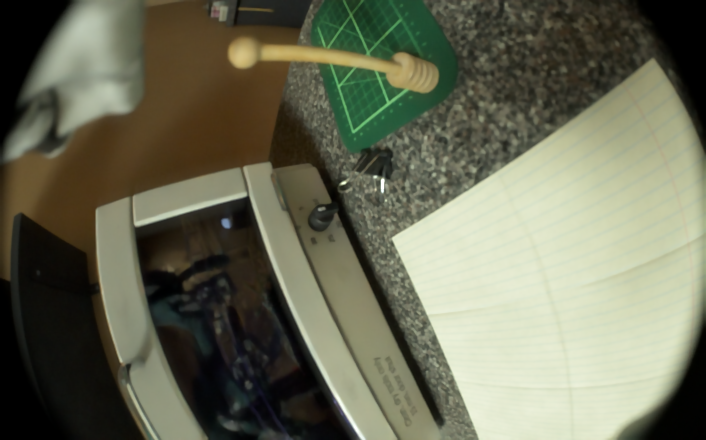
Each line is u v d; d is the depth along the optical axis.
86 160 0.307
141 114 0.428
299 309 0.167
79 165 0.292
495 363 0.125
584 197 0.066
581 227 0.070
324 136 0.235
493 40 0.075
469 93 0.100
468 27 0.082
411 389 0.188
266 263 0.341
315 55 0.072
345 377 0.159
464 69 0.096
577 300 0.075
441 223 0.143
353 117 0.181
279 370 0.313
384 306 0.229
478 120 0.101
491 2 0.064
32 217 0.171
